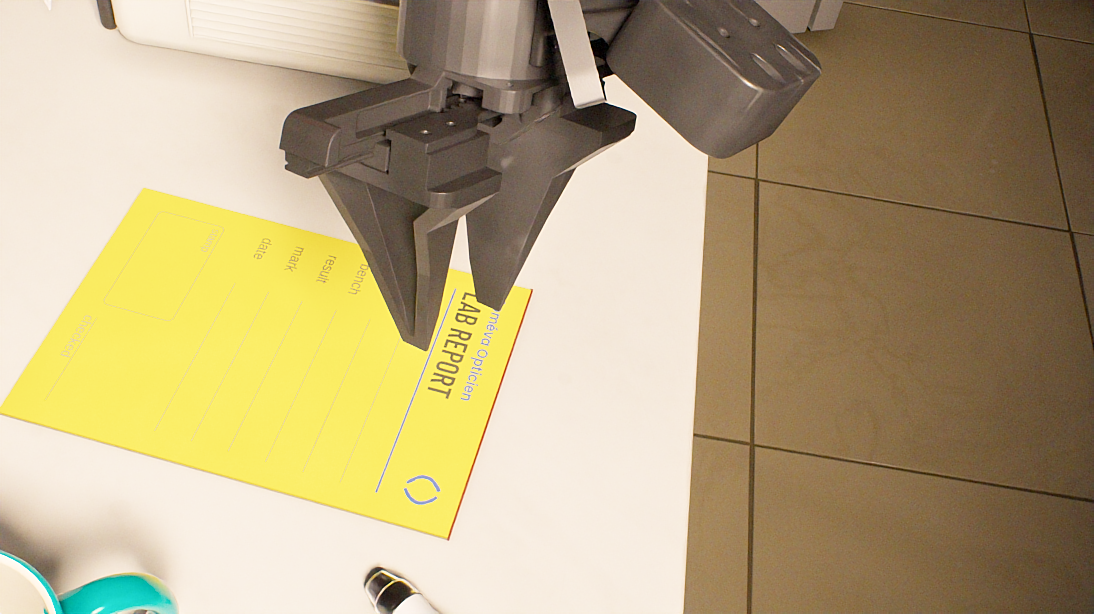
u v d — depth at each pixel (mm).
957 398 1578
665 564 546
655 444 585
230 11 667
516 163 438
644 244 664
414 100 372
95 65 704
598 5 367
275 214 649
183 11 675
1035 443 1547
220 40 682
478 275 457
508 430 581
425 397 585
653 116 728
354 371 589
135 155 664
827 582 1395
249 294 611
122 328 590
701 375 1558
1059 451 1543
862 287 1680
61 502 533
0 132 664
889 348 1618
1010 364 1623
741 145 347
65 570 514
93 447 551
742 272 1674
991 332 1654
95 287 604
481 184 365
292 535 535
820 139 1858
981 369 1613
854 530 1441
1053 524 1476
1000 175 1851
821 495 1466
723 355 1581
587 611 528
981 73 1999
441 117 368
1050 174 1865
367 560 532
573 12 344
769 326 1619
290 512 542
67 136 667
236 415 567
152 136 674
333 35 672
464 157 363
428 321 412
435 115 369
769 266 1686
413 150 350
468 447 570
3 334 584
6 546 518
